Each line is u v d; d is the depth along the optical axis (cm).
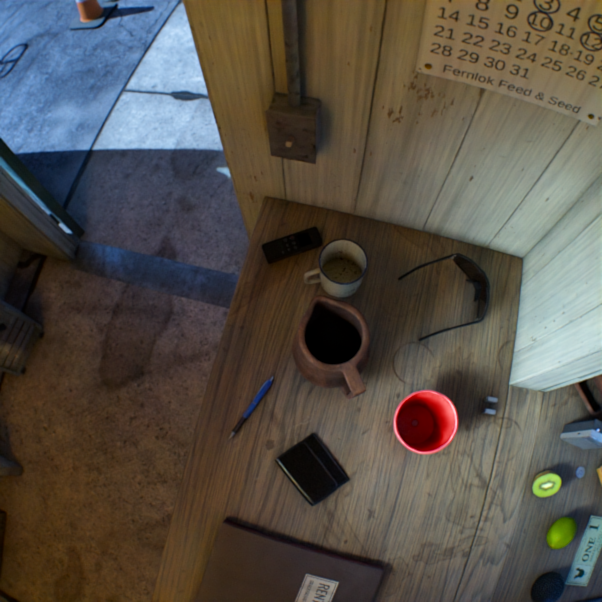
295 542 77.7
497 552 74.7
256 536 76.4
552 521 75.6
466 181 74.5
